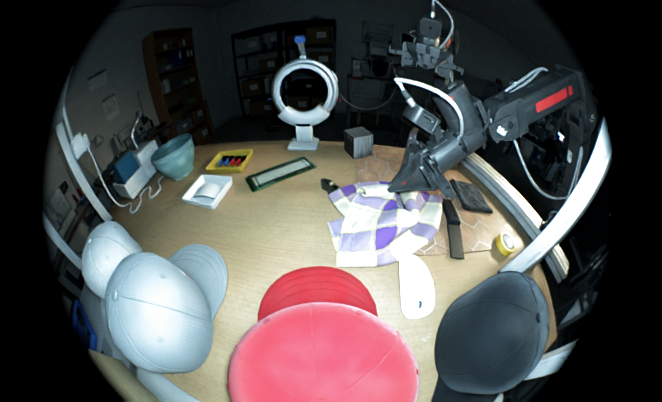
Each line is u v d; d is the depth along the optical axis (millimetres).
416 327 189
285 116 489
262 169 456
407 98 204
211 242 289
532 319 63
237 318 197
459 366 97
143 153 380
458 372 94
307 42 2114
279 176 413
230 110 3276
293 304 215
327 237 309
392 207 323
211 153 540
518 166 2355
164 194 385
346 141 494
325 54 2224
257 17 1946
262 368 80
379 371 80
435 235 302
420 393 110
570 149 97
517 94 132
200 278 225
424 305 200
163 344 83
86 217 492
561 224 89
